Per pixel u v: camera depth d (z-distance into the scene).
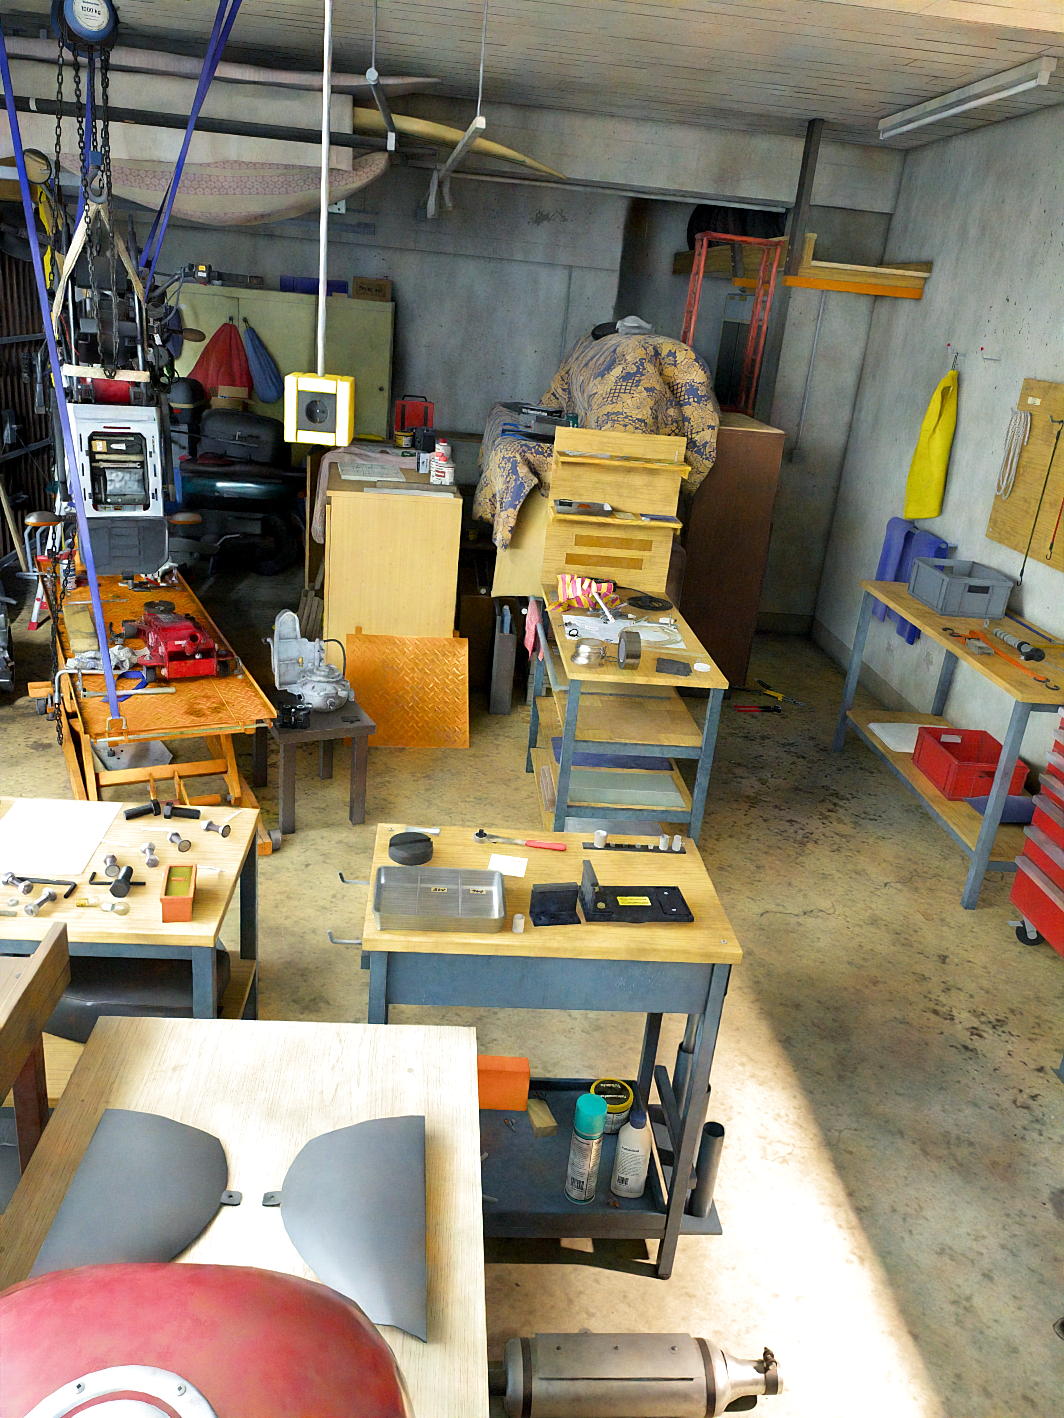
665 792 3.713
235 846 2.122
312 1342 0.871
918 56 3.955
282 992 3.069
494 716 5.216
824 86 4.613
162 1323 0.851
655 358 5.011
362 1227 1.352
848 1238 2.429
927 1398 2.081
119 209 7.424
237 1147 1.513
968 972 3.494
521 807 4.317
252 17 4.380
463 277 7.772
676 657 3.607
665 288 8.839
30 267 7.027
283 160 4.742
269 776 4.370
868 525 6.223
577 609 4.053
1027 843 3.576
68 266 3.465
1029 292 4.646
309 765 4.502
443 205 5.737
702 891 2.165
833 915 3.752
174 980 2.101
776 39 3.913
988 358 4.853
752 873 3.982
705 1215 2.295
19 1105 1.717
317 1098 1.617
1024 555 4.560
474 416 8.135
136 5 4.370
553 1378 1.937
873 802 4.680
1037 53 3.750
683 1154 2.159
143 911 1.881
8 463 6.844
